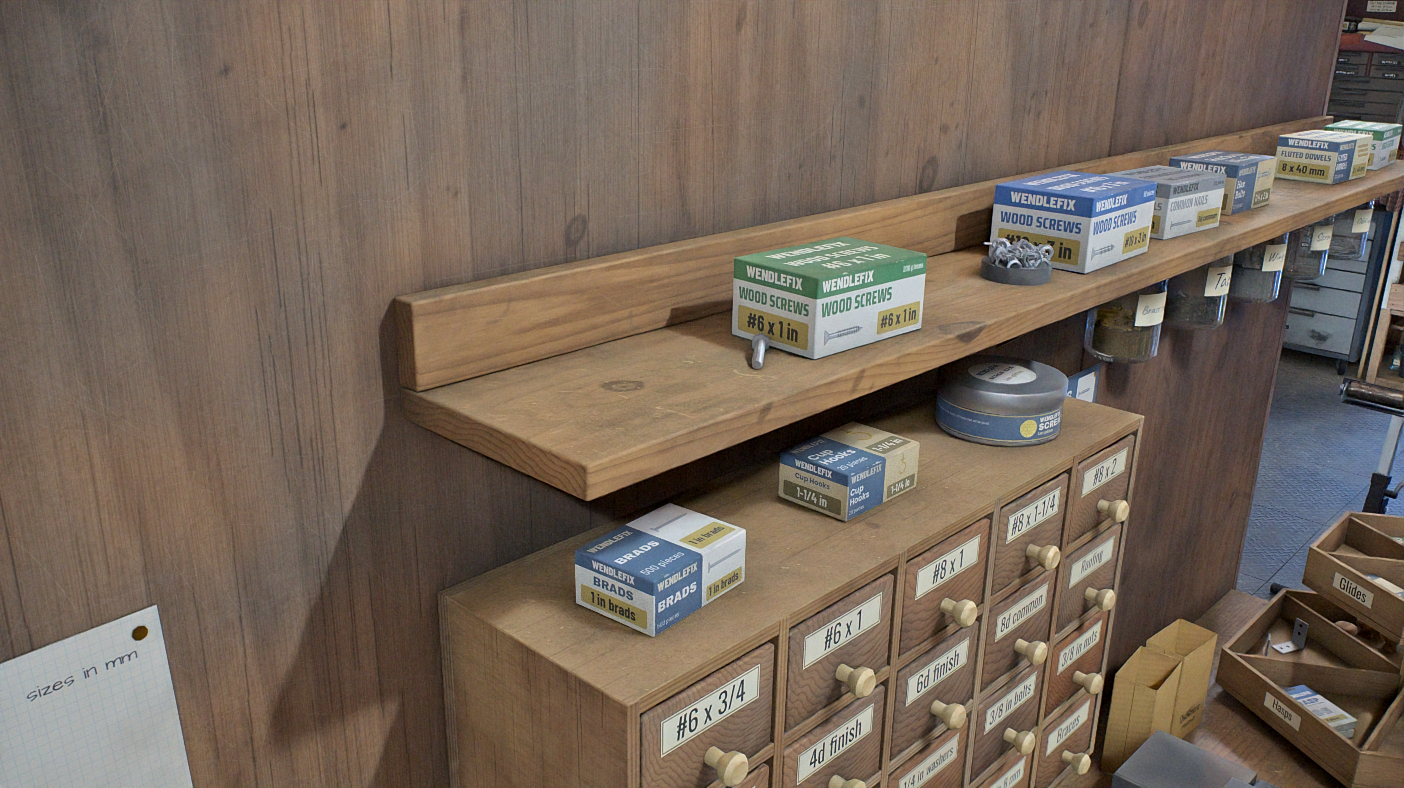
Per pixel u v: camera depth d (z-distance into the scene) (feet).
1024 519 2.858
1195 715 5.000
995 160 3.396
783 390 2.097
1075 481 3.036
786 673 2.238
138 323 1.724
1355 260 18.715
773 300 2.308
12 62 1.525
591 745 2.009
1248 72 4.654
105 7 1.589
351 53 1.864
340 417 2.011
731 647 2.087
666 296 2.438
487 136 2.091
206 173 1.743
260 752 2.058
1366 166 4.706
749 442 2.868
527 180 2.180
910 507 2.659
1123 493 3.300
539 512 2.409
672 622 2.143
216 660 1.951
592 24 2.203
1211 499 5.634
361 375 2.022
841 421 3.141
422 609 2.246
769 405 2.048
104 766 1.848
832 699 2.395
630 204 2.386
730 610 2.207
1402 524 5.252
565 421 1.928
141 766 1.894
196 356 1.800
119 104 1.632
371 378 2.038
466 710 2.282
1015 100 3.396
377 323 2.020
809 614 2.249
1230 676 5.153
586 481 1.766
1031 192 3.040
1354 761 4.520
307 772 2.142
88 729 1.814
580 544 2.453
